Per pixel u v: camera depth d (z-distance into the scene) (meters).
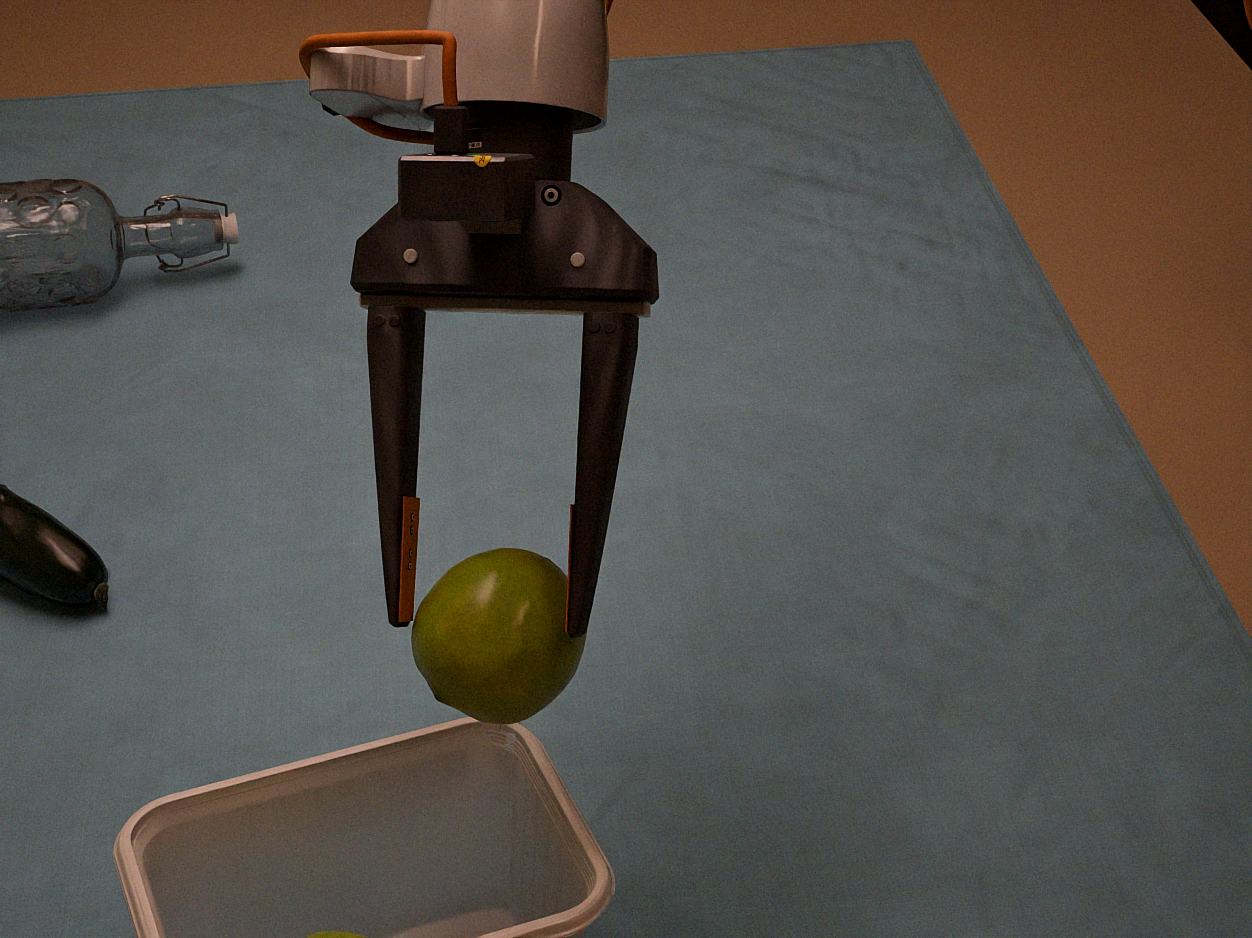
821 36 1.912
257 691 1.186
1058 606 1.232
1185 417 1.393
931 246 1.587
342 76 0.867
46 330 1.515
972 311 1.508
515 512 1.320
